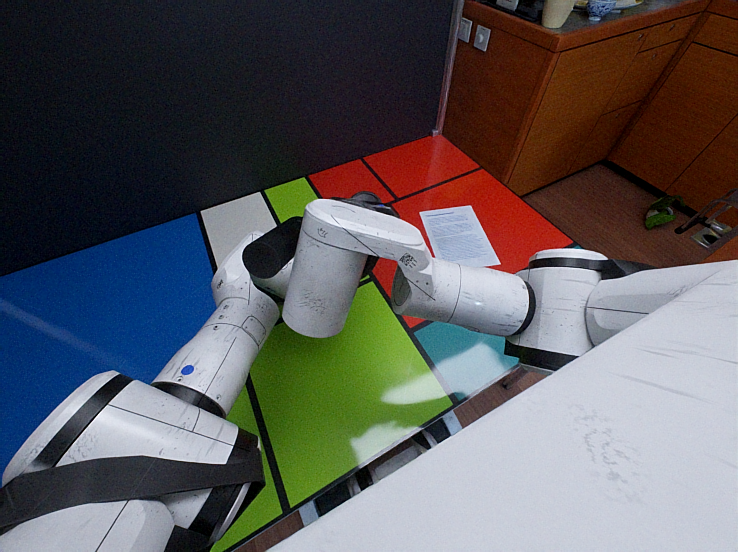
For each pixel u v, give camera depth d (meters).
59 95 0.566
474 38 1.524
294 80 0.739
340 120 0.870
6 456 0.511
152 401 0.216
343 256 0.256
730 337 0.069
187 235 0.800
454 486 0.058
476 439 0.068
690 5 1.427
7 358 0.610
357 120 0.896
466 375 0.582
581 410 0.065
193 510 0.198
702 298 0.087
